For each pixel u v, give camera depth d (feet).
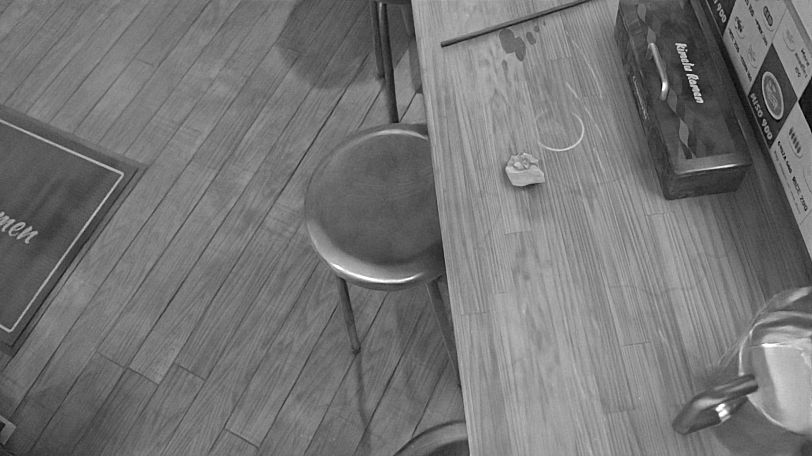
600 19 3.219
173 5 7.856
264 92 7.058
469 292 2.645
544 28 3.237
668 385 2.385
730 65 2.952
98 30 7.814
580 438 2.339
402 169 4.057
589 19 3.228
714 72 2.739
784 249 2.566
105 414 5.603
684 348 2.439
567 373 2.451
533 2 3.325
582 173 2.834
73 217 6.576
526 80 3.103
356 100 6.853
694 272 2.570
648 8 2.940
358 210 3.959
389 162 4.093
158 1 7.920
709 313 2.488
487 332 2.560
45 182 6.825
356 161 4.122
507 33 3.249
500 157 2.923
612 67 3.076
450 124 3.039
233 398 5.535
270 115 6.900
